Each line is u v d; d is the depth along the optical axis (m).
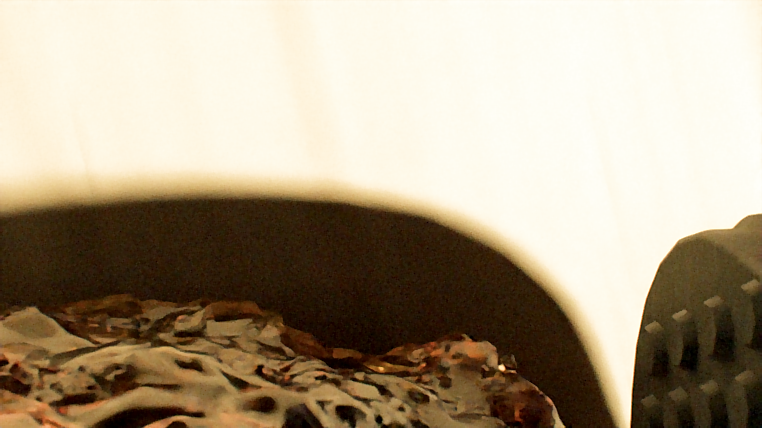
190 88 0.083
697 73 0.083
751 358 0.059
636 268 0.083
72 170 0.083
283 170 0.083
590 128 0.083
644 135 0.083
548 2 0.083
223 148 0.083
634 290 0.084
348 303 0.084
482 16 0.083
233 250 0.083
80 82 0.083
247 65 0.083
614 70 0.083
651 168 0.083
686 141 0.083
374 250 0.083
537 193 0.083
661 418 0.072
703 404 0.063
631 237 0.083
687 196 0.083
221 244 0.083
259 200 0.083
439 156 0.083
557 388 0.084
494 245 0.083
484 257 0.083
